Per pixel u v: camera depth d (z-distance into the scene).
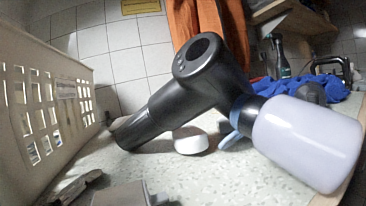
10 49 0.087
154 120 0.172
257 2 0.591
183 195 0.117
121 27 0.542
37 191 0.105
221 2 0.550
